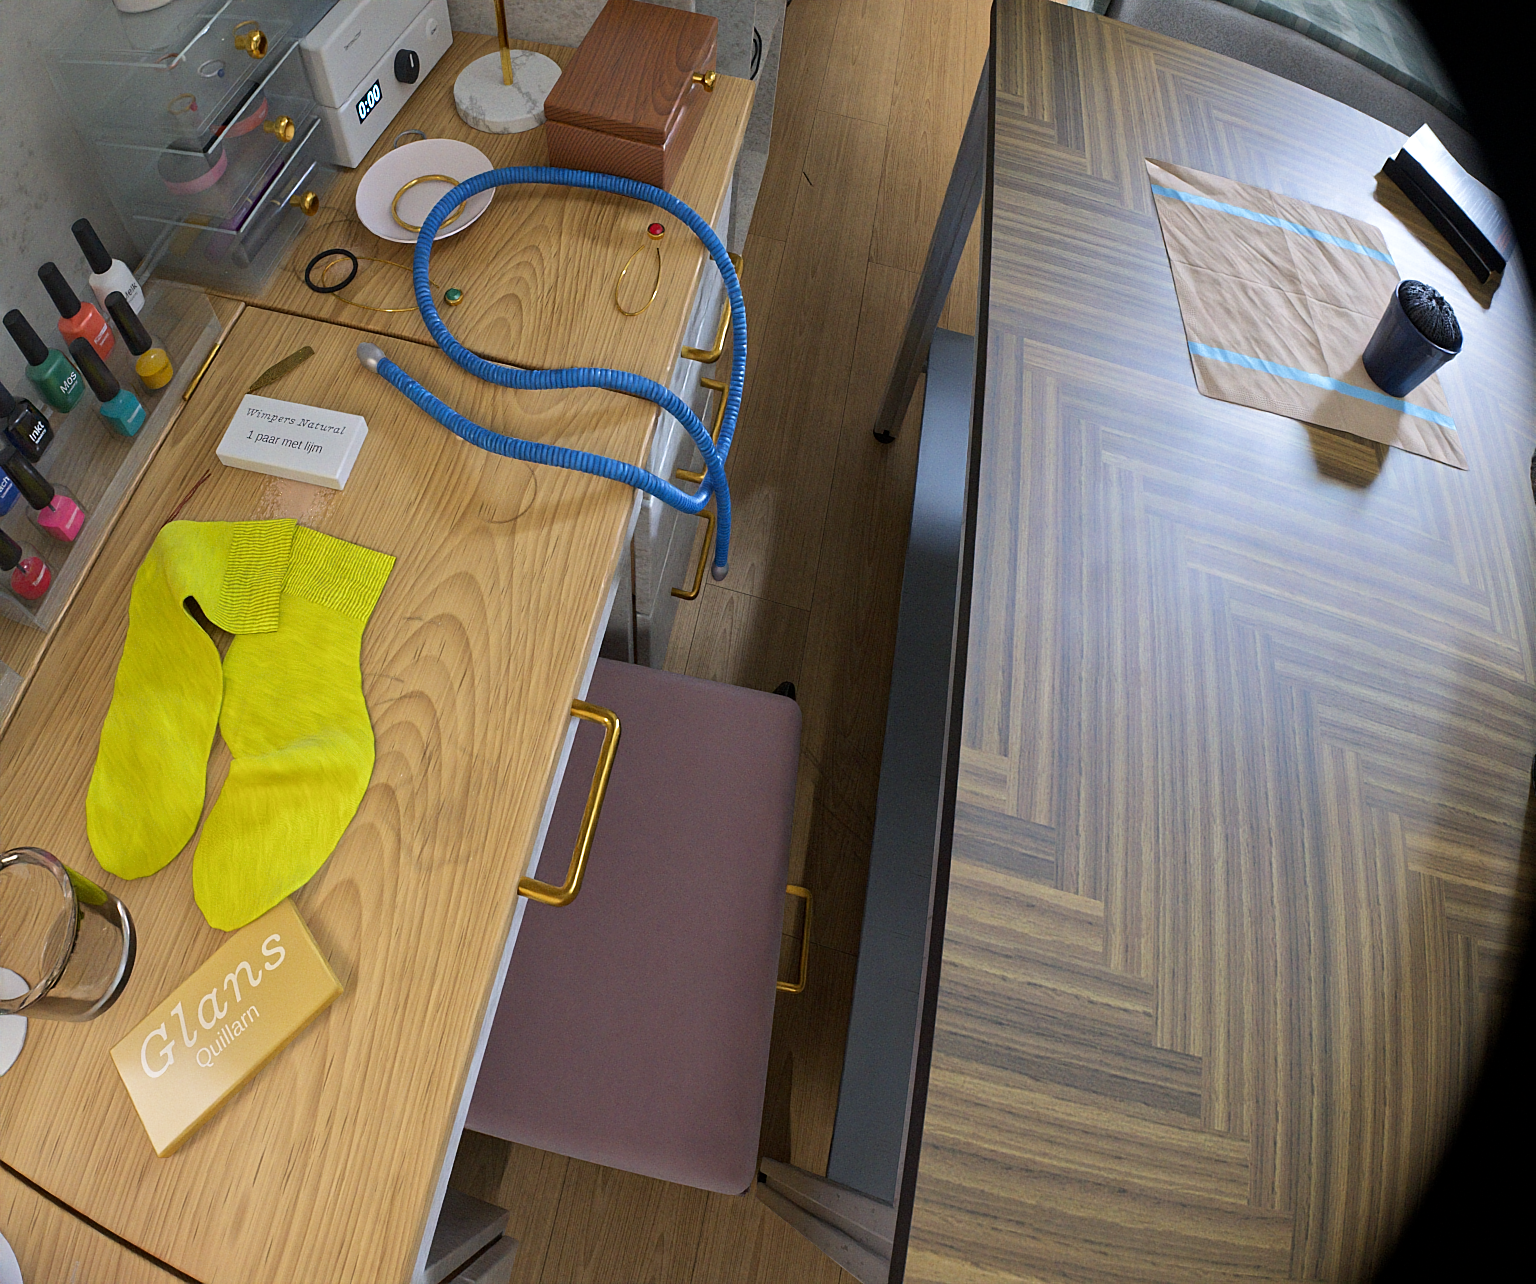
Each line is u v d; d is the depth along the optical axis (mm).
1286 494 615
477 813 464
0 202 545
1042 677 541
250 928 420
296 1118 393
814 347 1660
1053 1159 417
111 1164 377
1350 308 716
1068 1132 422
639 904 720
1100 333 683
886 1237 466
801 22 2207
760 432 1562
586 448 577
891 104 2042
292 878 435
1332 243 760
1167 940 467
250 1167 381
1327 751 520
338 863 449
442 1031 414
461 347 600
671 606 1115
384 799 466
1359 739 524
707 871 734
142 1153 380
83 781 464
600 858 737
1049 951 465
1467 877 479
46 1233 358
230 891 437
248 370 604
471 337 621
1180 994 453
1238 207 773
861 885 1200
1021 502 602
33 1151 375
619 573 656
